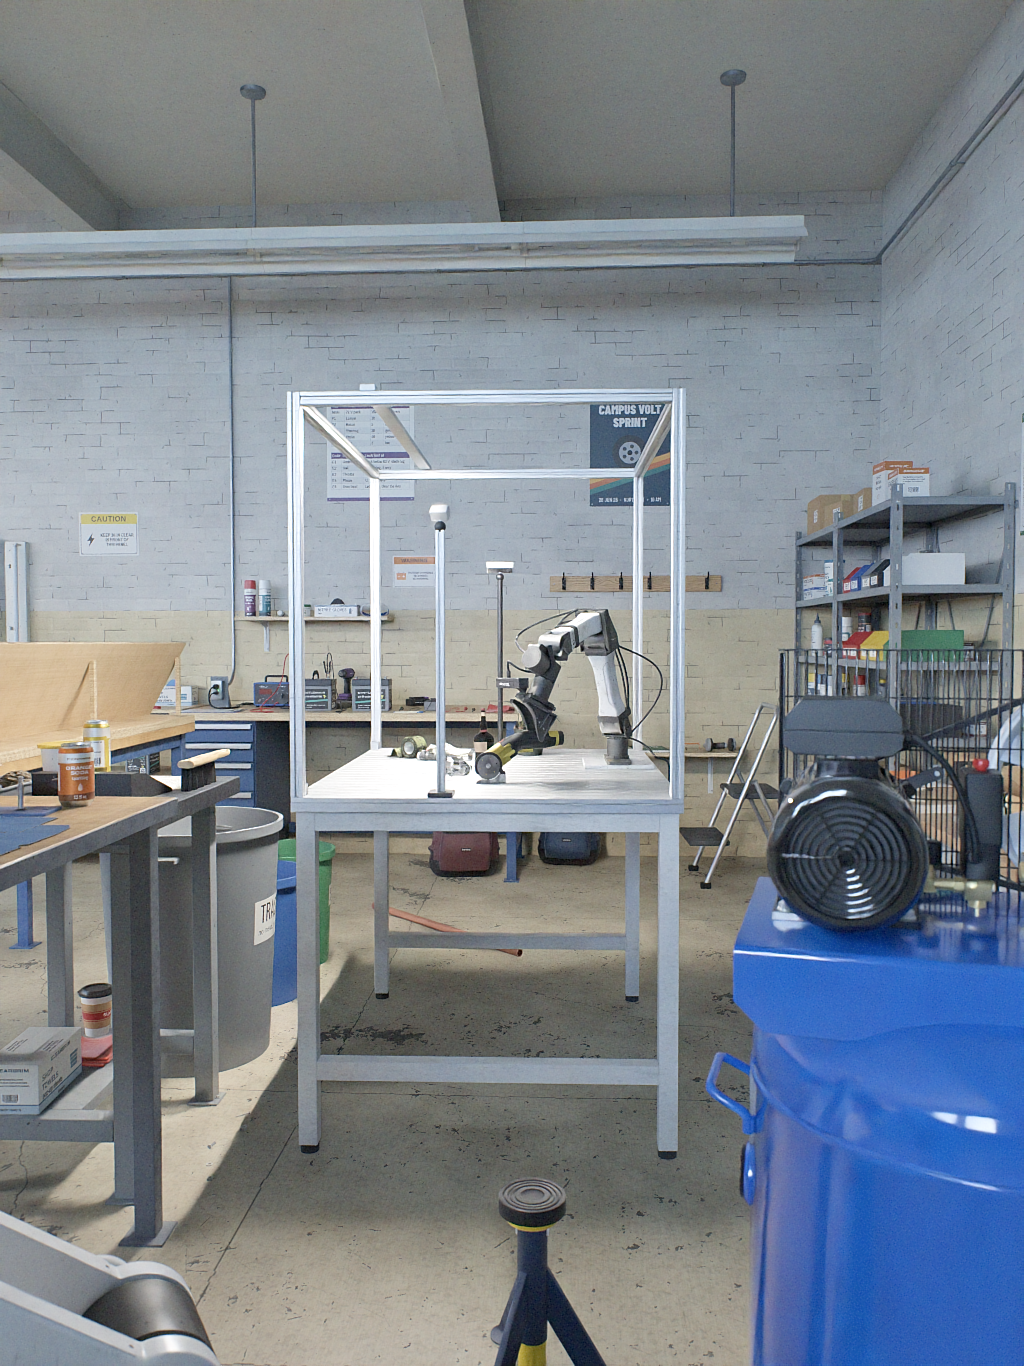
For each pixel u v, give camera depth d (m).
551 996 3.703
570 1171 2.480
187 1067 3.013
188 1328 1.203
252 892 3.087
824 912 1.124
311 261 4.978
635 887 3.629
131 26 4.337
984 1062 1.015
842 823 1.115
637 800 2.501
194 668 6.231
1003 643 4.158
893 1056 1.054
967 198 4.649
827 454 5.986
